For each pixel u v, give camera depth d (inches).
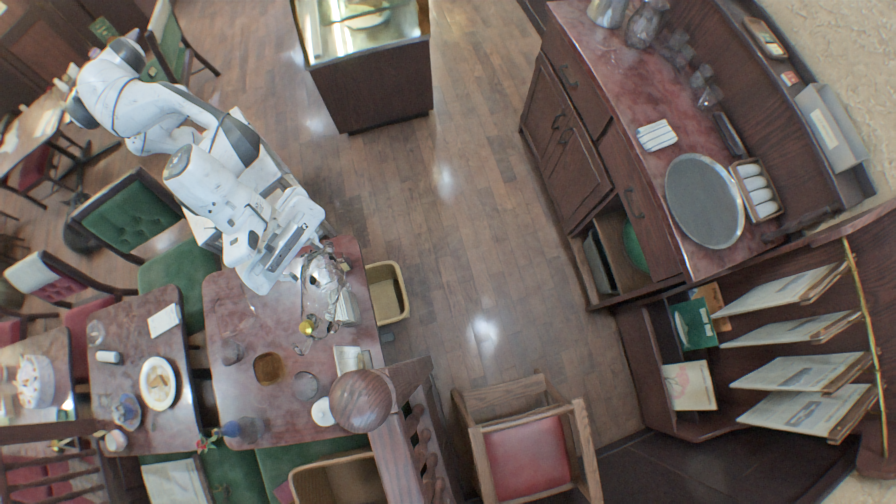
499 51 81.08
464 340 63.14
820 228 26.74
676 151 34.73
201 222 42.24
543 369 61.19
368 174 72.57
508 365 61.66
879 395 15.30
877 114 16.20
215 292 41.01
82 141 82.67
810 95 20.17
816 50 20.50
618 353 61.25
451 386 61.03
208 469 42.41
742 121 33.70
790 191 29.28
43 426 27.48
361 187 71.82
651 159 34.48
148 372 37.72
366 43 52.15
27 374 34.76
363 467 42.38
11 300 62.69
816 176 25.08
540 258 66.65
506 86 77.81
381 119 71.10
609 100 36.88
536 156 66.22
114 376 38.03
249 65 84.01
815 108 20.13
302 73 81.59
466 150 73.31
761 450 30.71
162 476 41.33
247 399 37.37
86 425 35.37
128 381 37.87
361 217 70.05
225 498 41.14
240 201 19.31
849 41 16.31
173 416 36.67
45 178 65.07
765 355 37.10
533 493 38.29
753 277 38.09
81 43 71.93
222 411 36.95
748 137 33.57
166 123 31.02
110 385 37.66
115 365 37.94
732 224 32.06
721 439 39.16
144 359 38.73
